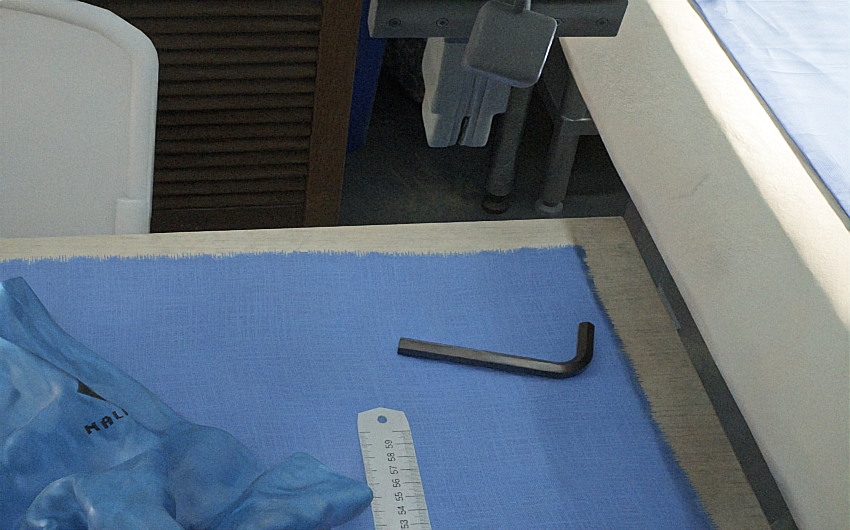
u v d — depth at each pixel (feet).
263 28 5.792
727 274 2.621
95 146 3.784
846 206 2.692
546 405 2.949
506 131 6.910
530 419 2.916
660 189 2.861
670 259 2.786
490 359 2.989
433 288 3.184
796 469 2.351
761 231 2.628
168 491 2.434
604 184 7.516
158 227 6.399
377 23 1.827
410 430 2.857
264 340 3.012
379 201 7.231
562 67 7.184
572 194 7.425
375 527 2.669
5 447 2.588
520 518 2.722
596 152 7.722
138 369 2.916
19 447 2.591
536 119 7.899
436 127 2.062
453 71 1.962
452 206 7.257
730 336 2.569
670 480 2.830
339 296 3.135
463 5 1.819
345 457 2.793
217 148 6.162
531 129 7.824
